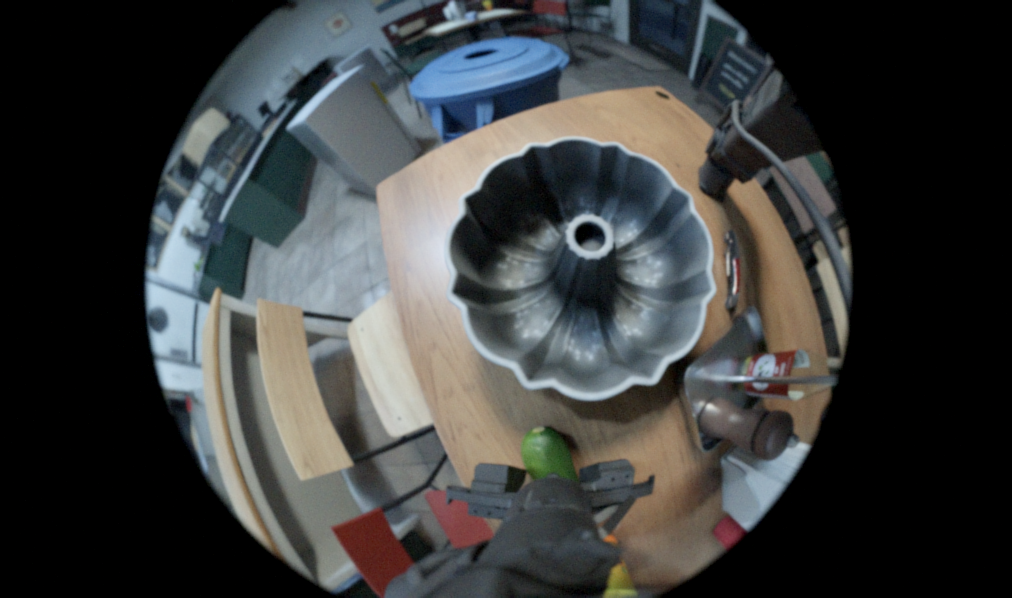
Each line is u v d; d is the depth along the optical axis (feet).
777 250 0.654
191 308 3.379
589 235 0.695
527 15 7.758
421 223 1.190
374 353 2.125
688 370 0.642
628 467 0.424
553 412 0.810
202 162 1.572
